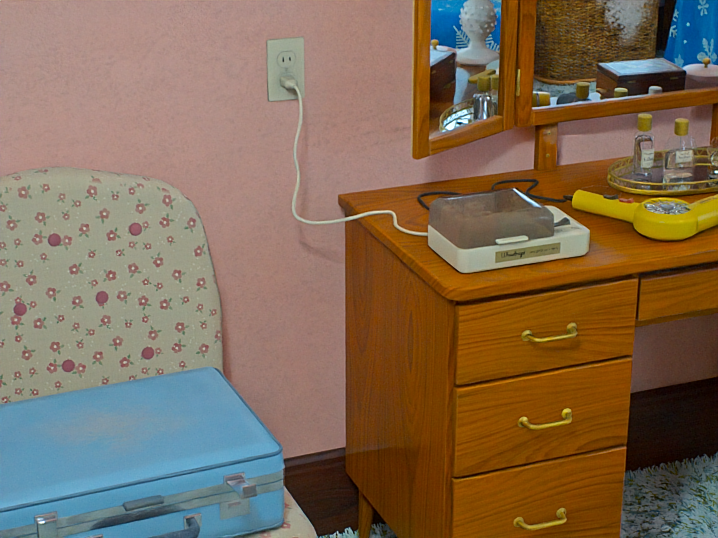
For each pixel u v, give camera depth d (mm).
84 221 2738
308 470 3213
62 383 2772
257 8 2847
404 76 3002
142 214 2772
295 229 3030
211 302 2849
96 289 2765
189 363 2849
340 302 3123
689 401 3517
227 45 2851
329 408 3199
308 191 3012
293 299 3082
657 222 2755
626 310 2739
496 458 2747
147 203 2772
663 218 2755
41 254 2721
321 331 3130
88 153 2826
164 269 2803
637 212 2791
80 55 2759
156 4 2777
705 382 3528
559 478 2814
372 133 3019
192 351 2847
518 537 2827
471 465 2733
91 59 2769
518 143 3145
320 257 3071
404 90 3012
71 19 2731
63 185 2719
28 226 2705
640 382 3470
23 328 2731
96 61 2773
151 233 2784
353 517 3293
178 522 2409
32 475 2359
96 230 2748
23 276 2716
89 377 2787
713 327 3491
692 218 2764
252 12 2847
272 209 2998
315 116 2963
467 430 2704
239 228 2986
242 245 3001
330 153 3001
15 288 2714
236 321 3053
